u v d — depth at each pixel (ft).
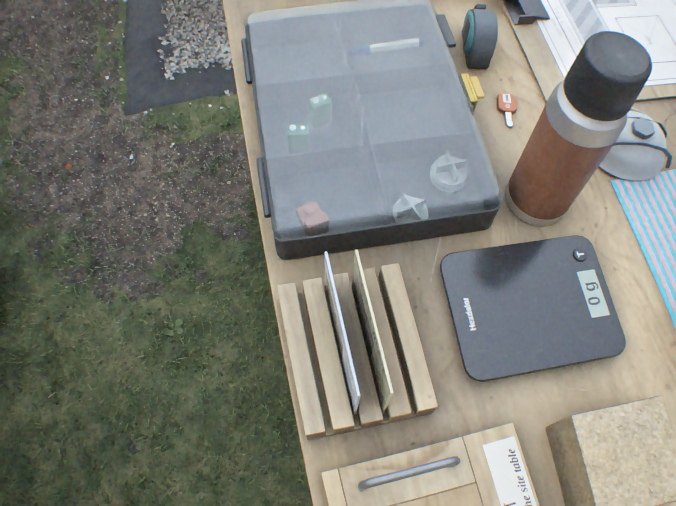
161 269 5.349
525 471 1.943
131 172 5.792
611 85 1.680
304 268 2.341
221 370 4.960
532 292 2.251
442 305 2.285
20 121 6.065
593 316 2.210
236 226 5.555
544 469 2.022
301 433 2.068
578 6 3.003
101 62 6.425
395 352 2.068
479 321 2.197
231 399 4.854
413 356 2.062
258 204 2.461
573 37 2.898
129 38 6.578
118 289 5.255
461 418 2.099
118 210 5.607
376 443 2.057
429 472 1.942
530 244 2.340
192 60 6.449
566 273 2.288
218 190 5.721
